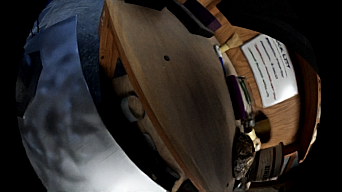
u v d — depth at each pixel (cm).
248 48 32.6
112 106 50.2
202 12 17.9
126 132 50.2
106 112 74.3
